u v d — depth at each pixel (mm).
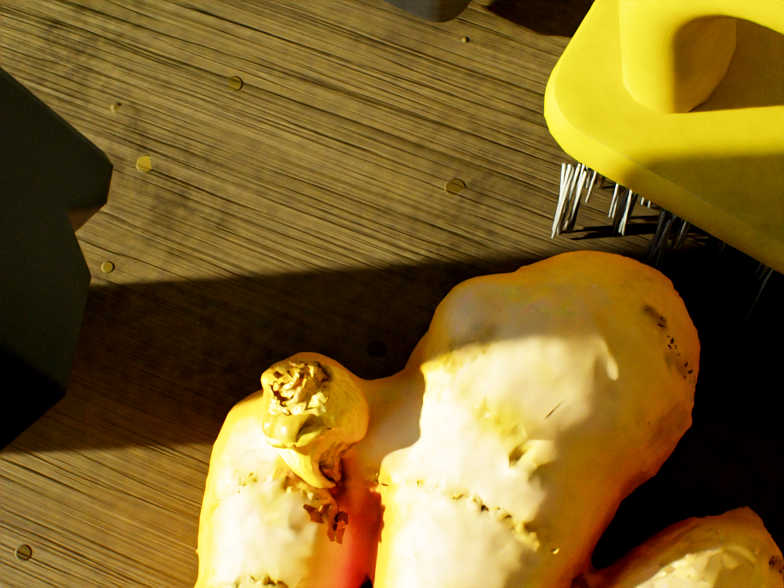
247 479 250
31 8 322
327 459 246
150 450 281
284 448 245
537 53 317
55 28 320
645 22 249
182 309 293
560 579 242
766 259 264
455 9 308
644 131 267
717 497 276
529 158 306
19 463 280
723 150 265
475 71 315
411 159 306
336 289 294
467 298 248
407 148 307
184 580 271
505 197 302
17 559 273
